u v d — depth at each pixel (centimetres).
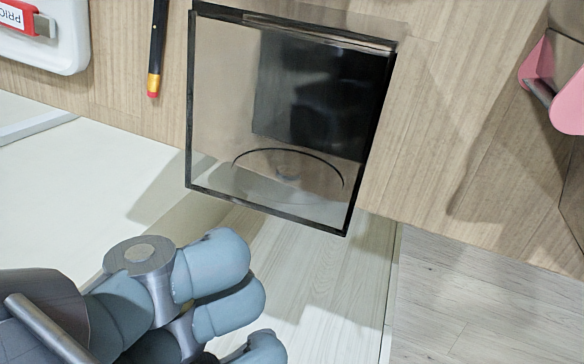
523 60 18.0
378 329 77.6
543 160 19.6
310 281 85.6
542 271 119.7
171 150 87.8
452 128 20.3
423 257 130.3
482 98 19.2
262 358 11.6
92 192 69.0
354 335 75.2
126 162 79.8
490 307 130.9
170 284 9.2
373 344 74.2
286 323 74.6
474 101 19.4
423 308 139.6
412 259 131.9
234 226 97.3
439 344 144.6
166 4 21.7
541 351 132.5
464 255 125.3
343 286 86.3
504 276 124.3
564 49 14.4
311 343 71.7
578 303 120.7
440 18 18.3
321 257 93.4
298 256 92.1
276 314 76.0
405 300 140.4
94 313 7.7
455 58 18.8
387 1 18.6
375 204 23.6
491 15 17.6
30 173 70.3
